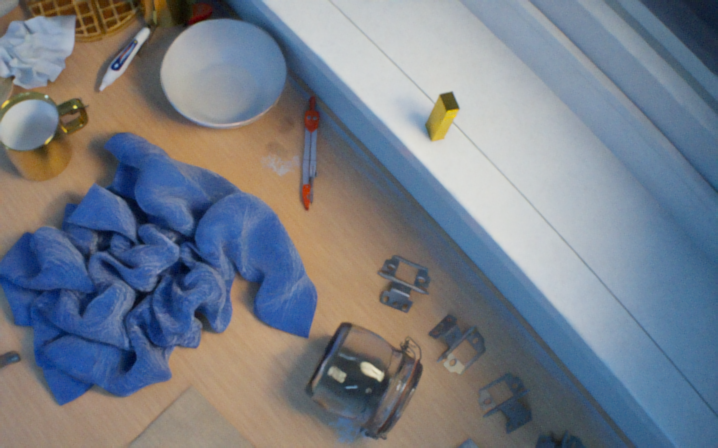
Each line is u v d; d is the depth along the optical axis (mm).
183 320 875
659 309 766
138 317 909
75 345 883
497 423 924
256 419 915
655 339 757
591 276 774
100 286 900
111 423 907
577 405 934
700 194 739
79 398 914
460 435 918
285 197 1000
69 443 898
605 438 922
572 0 740
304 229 988
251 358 937
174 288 903
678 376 746
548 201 797
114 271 928
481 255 959
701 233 772
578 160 813
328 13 855
